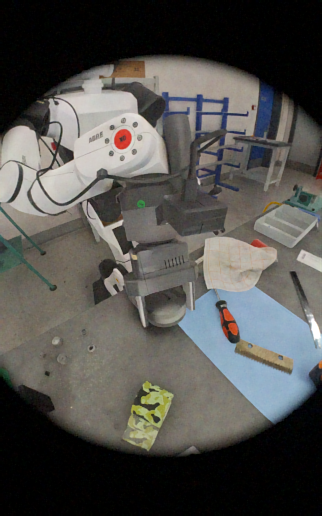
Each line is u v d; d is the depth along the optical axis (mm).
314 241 615
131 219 228
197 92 2243
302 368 303
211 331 380
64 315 1358
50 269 1767
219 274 489
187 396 290
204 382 306
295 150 4176
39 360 336
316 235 644
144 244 252
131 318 414
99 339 376
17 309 1394
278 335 362
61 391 293
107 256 1893
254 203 2774
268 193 3097
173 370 325
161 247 240
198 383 306
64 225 2190
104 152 200
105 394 294
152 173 219
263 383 293
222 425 250
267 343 351
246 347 346
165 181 222
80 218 2274
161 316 273
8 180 265
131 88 562
